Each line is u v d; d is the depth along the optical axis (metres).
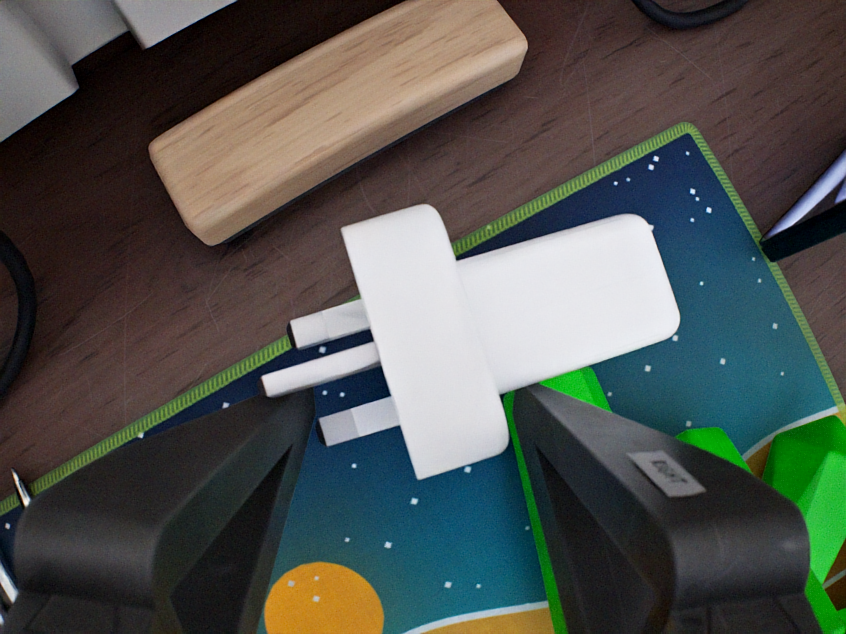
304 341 0.145
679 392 0.196
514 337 0.131
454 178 0.203
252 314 0.197
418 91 0.175
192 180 0.170
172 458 0.092
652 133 0.206
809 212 0.174
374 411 0.143
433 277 0.116
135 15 0.129
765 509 0.073
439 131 0.205
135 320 0.196
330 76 0.174
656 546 0.074
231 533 0.114
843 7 0.216
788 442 0.173
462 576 0.189
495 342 0.131
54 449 0.191
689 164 0.204
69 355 0.195
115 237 0.199
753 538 0.070
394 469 0.192
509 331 0.131
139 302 0.197
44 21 0.125
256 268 0.199
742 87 0.210
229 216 0.174
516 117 0.206
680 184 0.203
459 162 0.204
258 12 0.208
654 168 0.203
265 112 0.173
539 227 0.200
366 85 0.174
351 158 0.186
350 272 0.199
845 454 0.161
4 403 0.192
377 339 0.115
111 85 0.204
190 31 0.207
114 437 0.191
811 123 0.209
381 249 0.116
